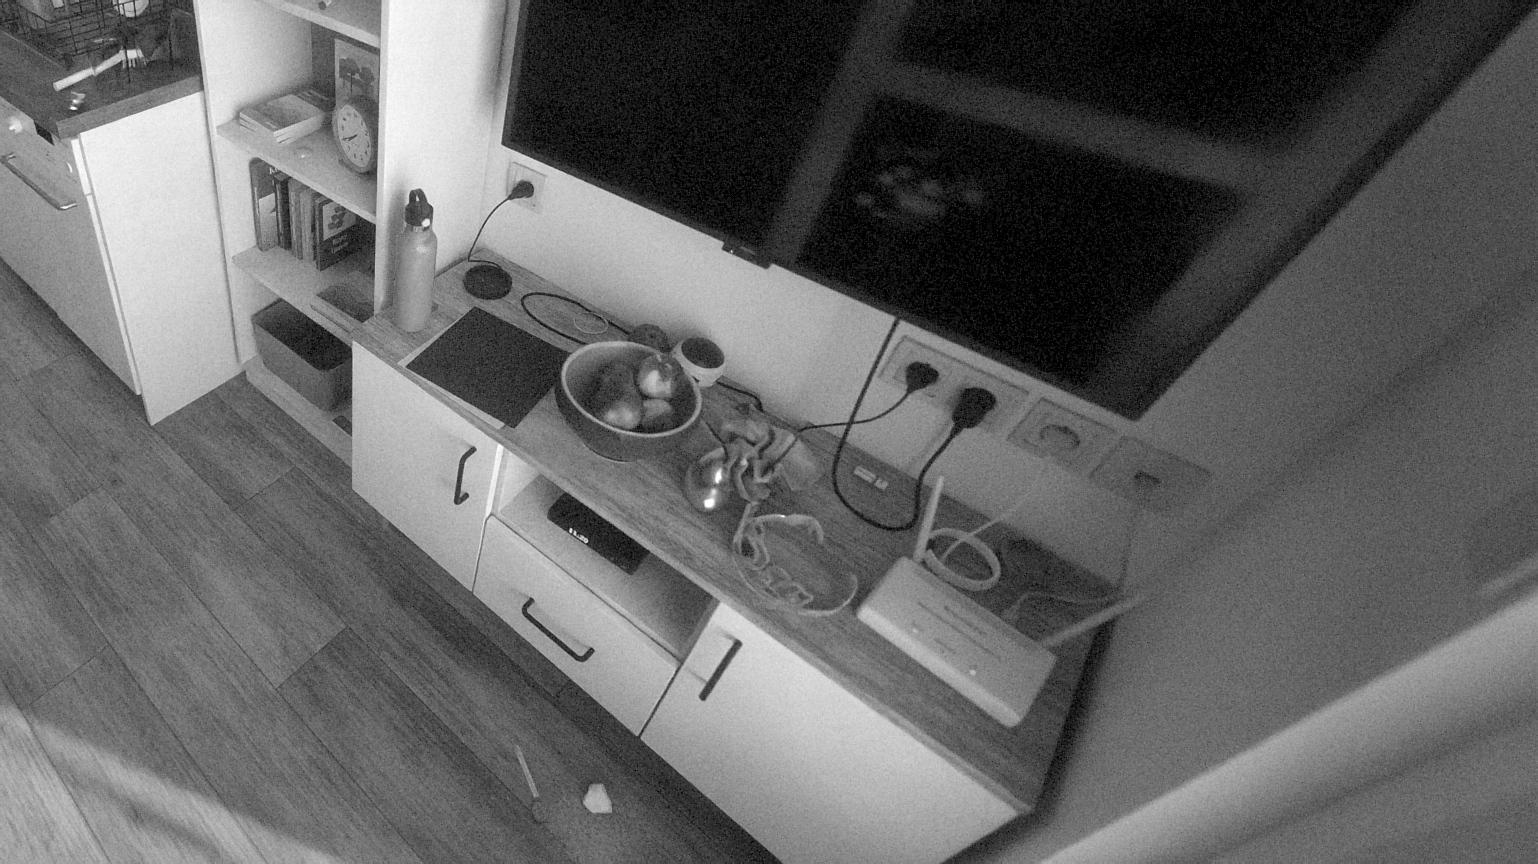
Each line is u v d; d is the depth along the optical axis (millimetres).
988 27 801
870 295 1008
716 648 1106
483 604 1702
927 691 944
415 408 1414
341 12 1298
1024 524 1105
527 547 1362
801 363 1248
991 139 841
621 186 1213
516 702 1541
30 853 1346
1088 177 796
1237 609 776
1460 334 722
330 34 1719
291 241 1942
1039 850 836
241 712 1527
